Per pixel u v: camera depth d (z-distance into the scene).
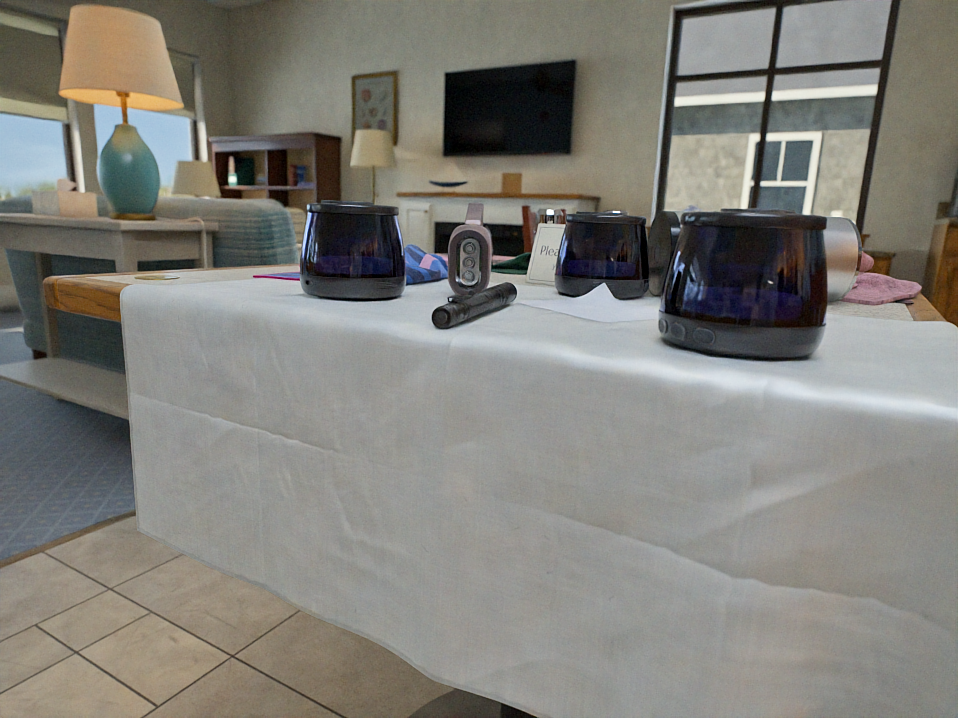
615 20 4.352
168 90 1.887
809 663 0.299
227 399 0.488
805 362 0.338
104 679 1.113
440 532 0.392
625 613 0.338
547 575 0.363
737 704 0.305
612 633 0.345
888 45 3.705
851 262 0.591
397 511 0.413
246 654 1.189
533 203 4.507
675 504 0.313
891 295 0.675
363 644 1.229
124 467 2.024
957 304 3.159
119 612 1.299
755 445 0.287
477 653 0.396
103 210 2.390
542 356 0.341
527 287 0.674
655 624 0.326
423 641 0.414
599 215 0.572
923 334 0.447
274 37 5.929
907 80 3.602
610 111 4.476
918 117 3.605
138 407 0.556
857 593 0.286
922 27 3.528
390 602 0.432
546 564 0.362
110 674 1.126
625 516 0.330
